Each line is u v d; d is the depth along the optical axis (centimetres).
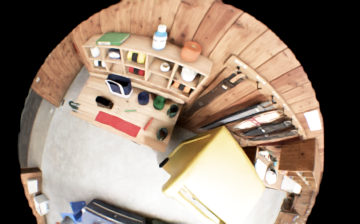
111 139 205.2
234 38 39.5
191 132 230.0
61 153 183.1
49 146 176.0
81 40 54.2
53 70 107.8
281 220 240.9
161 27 40.5
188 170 91.0
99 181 196.5
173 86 88.9
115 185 201.6
